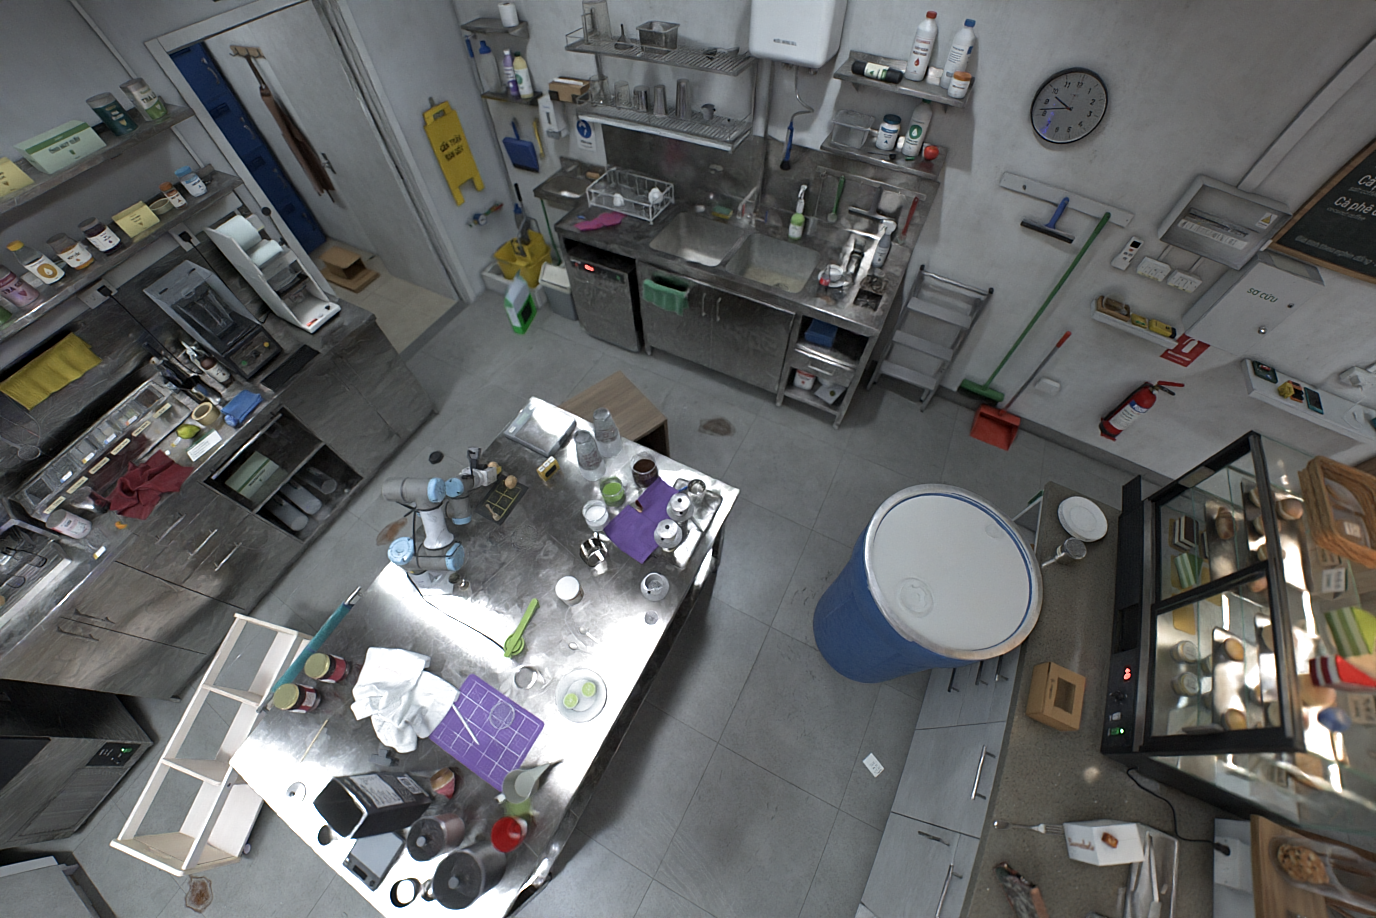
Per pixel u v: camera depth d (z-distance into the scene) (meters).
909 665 1.629
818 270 2.515
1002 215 2.115
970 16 1.618
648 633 1.519
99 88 1.499
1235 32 1.268
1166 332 2.011
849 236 2.579
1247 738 0.852
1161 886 1.062
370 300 3.787
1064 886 1.089
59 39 1.372
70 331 1.695
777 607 2.416
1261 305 1.675
